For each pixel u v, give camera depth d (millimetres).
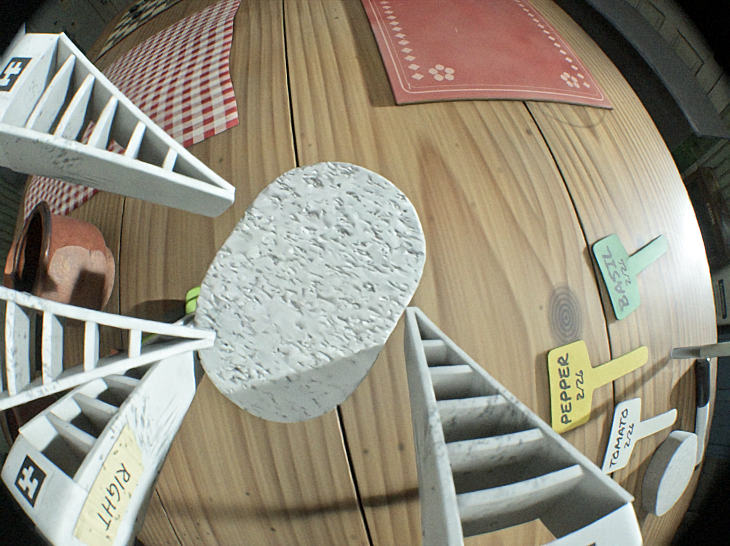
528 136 187
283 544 145
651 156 174
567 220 172
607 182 174
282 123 207
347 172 105
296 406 87
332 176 104
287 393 88
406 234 98
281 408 87
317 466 157
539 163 182
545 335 160
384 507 148
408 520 144
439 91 195
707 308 139
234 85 224
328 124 202
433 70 200
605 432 139
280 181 105
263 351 91
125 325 56
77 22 692
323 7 242
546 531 127
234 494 156
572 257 167
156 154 72
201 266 190
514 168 183
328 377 88
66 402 51
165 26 288
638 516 107
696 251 151
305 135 202
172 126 220
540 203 176
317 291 95
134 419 58
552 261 168
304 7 246
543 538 126
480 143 189
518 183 180
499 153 186
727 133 246
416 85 198
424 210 182
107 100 55
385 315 92
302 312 94
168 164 67
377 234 99
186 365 88
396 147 193
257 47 234
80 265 150
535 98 189
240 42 241
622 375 144
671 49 319
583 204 173
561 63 196
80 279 150
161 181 68
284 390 88
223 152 207
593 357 153
